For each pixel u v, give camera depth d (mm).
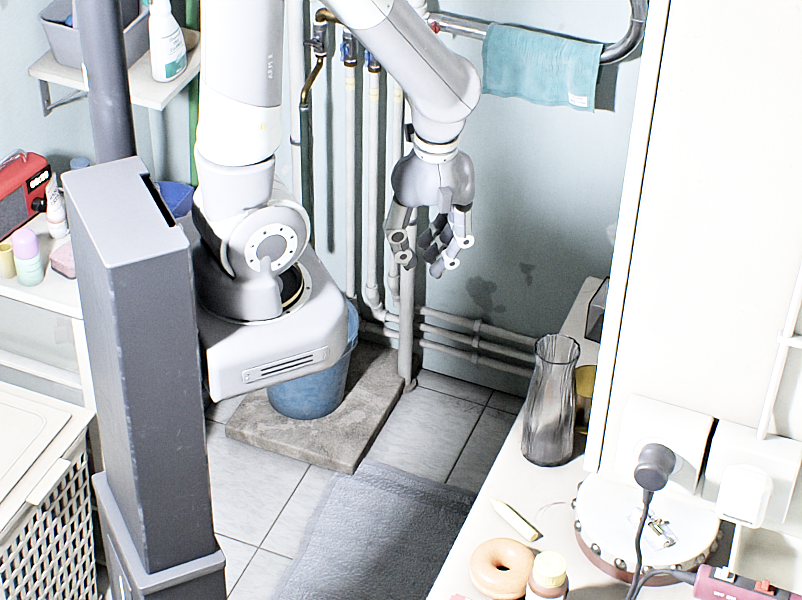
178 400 1867
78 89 3064
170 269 1738
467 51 3122
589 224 3268
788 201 1308
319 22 3140
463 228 2057
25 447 2714
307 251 1999
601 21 2963
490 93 3047
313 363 1910
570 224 3288
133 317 1757
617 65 3008
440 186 1987
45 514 2743
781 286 1363
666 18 1251
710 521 2128
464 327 3589
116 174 1827
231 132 1731
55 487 2752
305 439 3470
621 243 1404
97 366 1958
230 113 1717
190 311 1789
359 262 3592
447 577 2103
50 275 2816
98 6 1756
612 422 1542
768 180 1303
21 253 2739
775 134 1274
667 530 2111
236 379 1868
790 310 1365
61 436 2755
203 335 1867
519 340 3507
